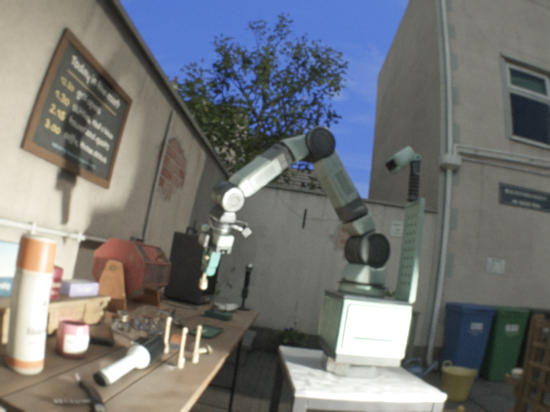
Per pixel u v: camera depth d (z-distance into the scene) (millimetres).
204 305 2096
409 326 4016
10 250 731
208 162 3335
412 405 778
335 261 4205
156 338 881
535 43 4685
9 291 732
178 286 2051
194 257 2072
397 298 1005
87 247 1472
